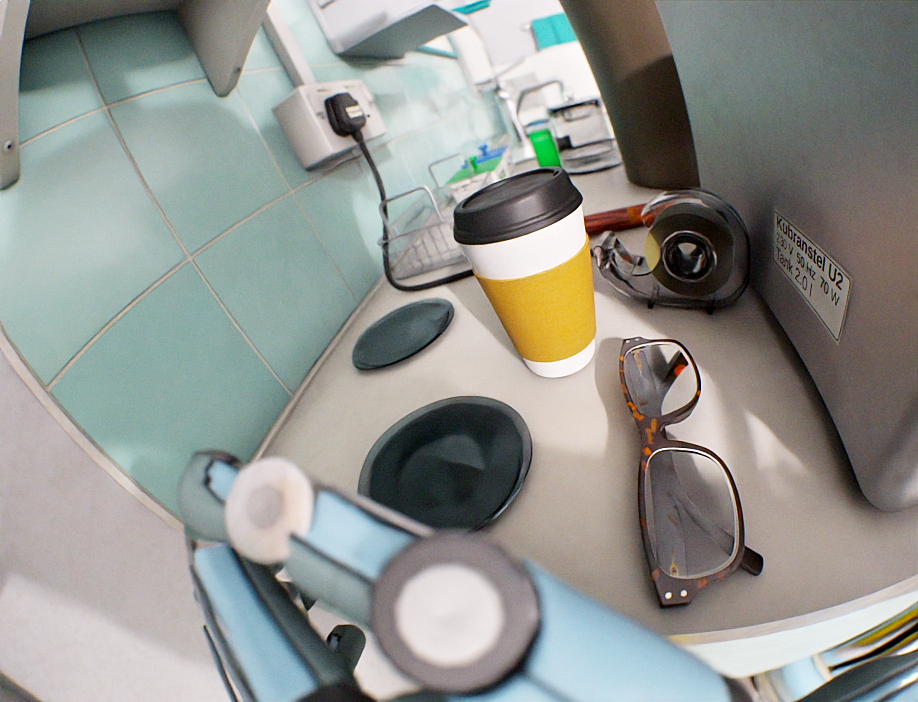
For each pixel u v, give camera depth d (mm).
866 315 71
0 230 96
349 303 405
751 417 137
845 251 76
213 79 231
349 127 331
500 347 257
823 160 72
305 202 353
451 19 438
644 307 227
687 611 95
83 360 155
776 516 101
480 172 533
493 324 283
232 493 57
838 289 86
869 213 57
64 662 91
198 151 234
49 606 100
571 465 165
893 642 141
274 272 311
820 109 61
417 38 490
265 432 284
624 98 311
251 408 275
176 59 195
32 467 119
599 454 163
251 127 285
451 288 364
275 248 314
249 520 53
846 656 217
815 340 110
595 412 182
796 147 86
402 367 288
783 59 66
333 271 386
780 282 137
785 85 74
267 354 296
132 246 188
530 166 697
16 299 112
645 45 239
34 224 118
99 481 160
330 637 118
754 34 73
